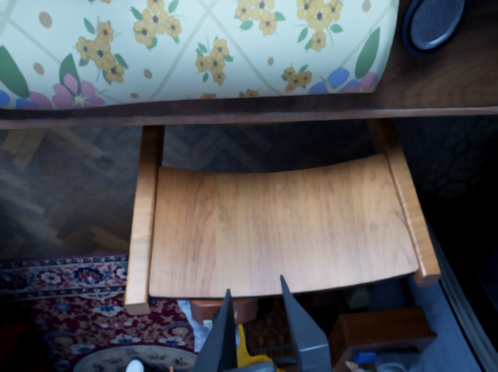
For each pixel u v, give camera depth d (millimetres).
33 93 255
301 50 252
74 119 300
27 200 1417
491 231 1993
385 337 1327
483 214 1863
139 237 364
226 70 257
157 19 233
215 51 246
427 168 1556
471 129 1421
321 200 424
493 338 1241
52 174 1338
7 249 1620
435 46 271
